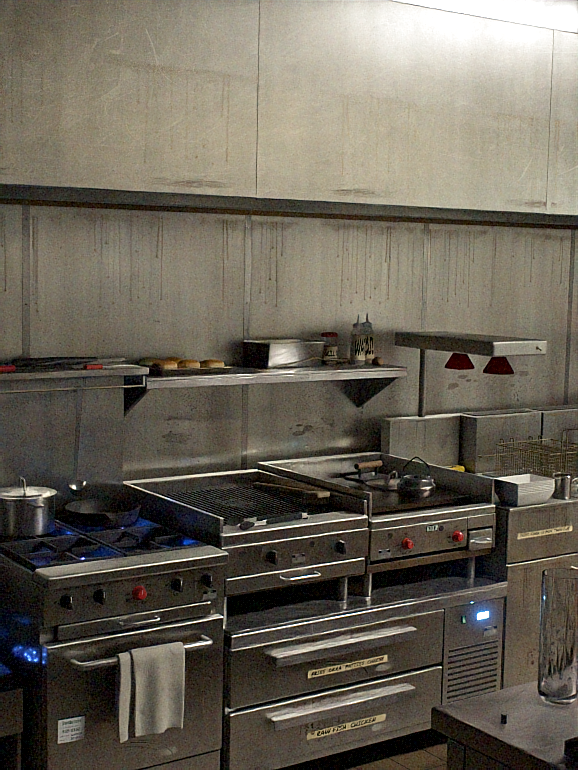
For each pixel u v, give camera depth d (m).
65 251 4.381
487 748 2.340
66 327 4.411
